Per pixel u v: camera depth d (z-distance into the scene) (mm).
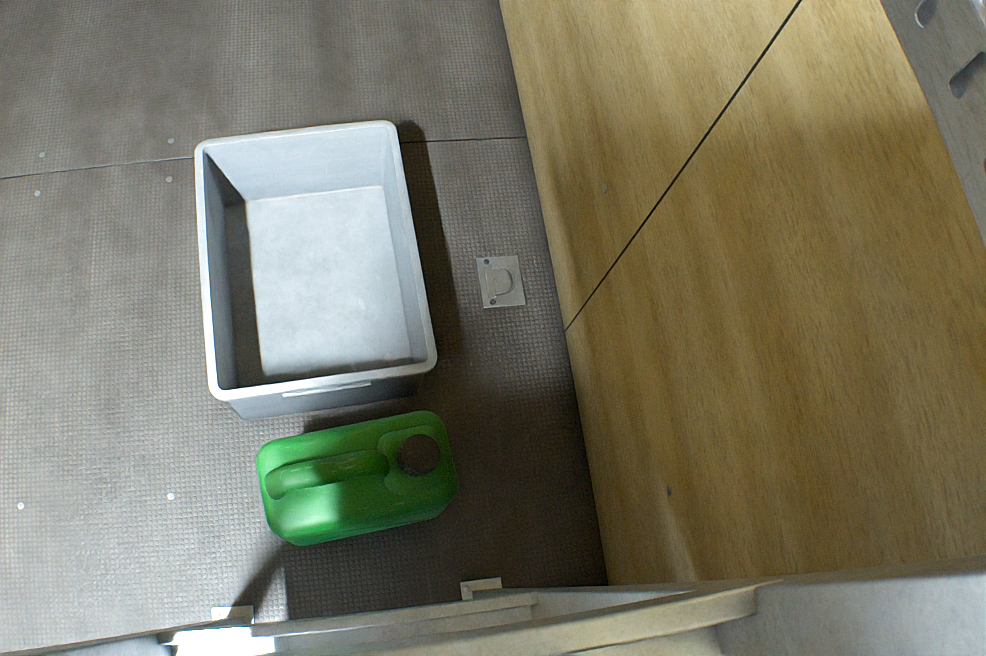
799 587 240
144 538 1035
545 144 1237
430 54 1388
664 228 812
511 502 1128
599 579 1105
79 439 1068
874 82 449
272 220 1226
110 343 1124
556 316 1240
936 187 407
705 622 266
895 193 445
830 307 530
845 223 502
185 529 1049
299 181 1208
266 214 1228
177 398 1111
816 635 229
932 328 423
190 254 1191
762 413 640
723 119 657
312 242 1222
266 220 1225
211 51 1330
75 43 1302
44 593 985
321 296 1193
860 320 496
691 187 737
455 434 1152
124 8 1342
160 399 1107
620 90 892
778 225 589
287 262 1205
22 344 1102
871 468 492
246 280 1185
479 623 668
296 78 1331
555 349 1220
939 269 413
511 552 1102
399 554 1080
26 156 1211
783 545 614
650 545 925
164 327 1145
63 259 1158
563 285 1213
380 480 907
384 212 1257
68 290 1142
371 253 1229
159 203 1214
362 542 1079
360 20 1396
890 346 465
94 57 1296
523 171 1325
